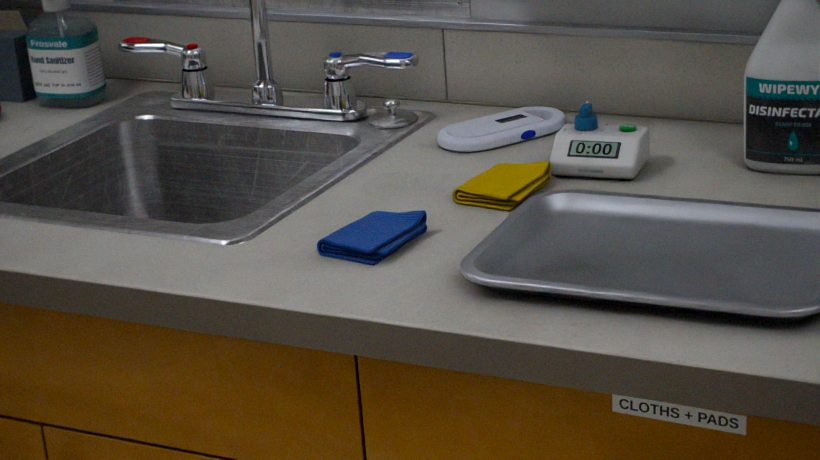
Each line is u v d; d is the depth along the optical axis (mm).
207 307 1460
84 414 1627
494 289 1420
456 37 1946
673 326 1329
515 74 1928
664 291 1387
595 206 1577
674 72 1839
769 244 1471
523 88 1930
